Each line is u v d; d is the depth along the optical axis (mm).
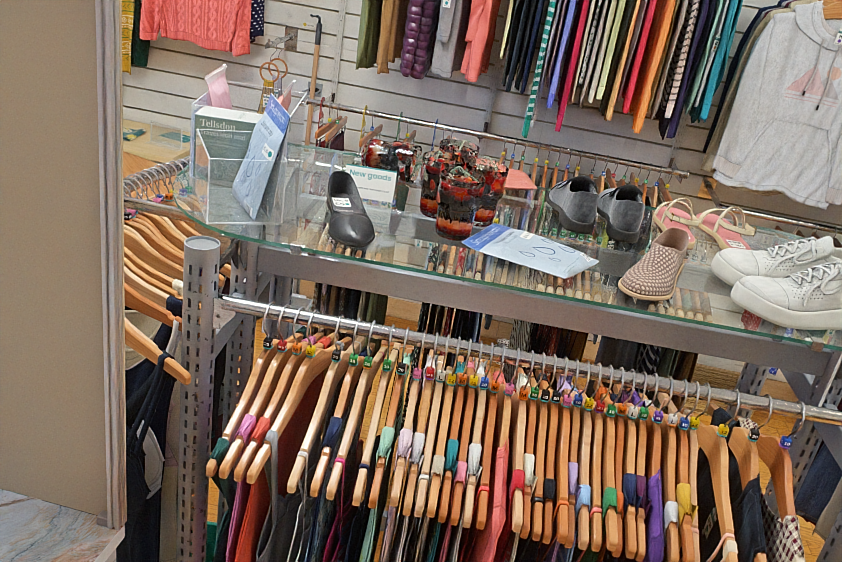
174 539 1773
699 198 3457
